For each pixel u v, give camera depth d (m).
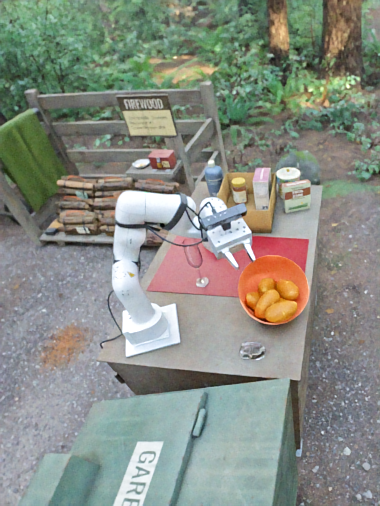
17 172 2.733
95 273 2.824
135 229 0.891
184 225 0.931
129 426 0.929
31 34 4.844
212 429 0.827
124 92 2.744
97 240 2.966
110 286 2.719
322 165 4.030
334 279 2.730
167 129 2.113
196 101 2.758
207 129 2.742
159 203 0.869
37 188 2.957
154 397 0.963
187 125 2.925
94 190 3.145
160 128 2.112
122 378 1.282
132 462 0.836
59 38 4.732
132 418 0.945
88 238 2.989
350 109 4.790
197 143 2.568
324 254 2.930
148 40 8.800
